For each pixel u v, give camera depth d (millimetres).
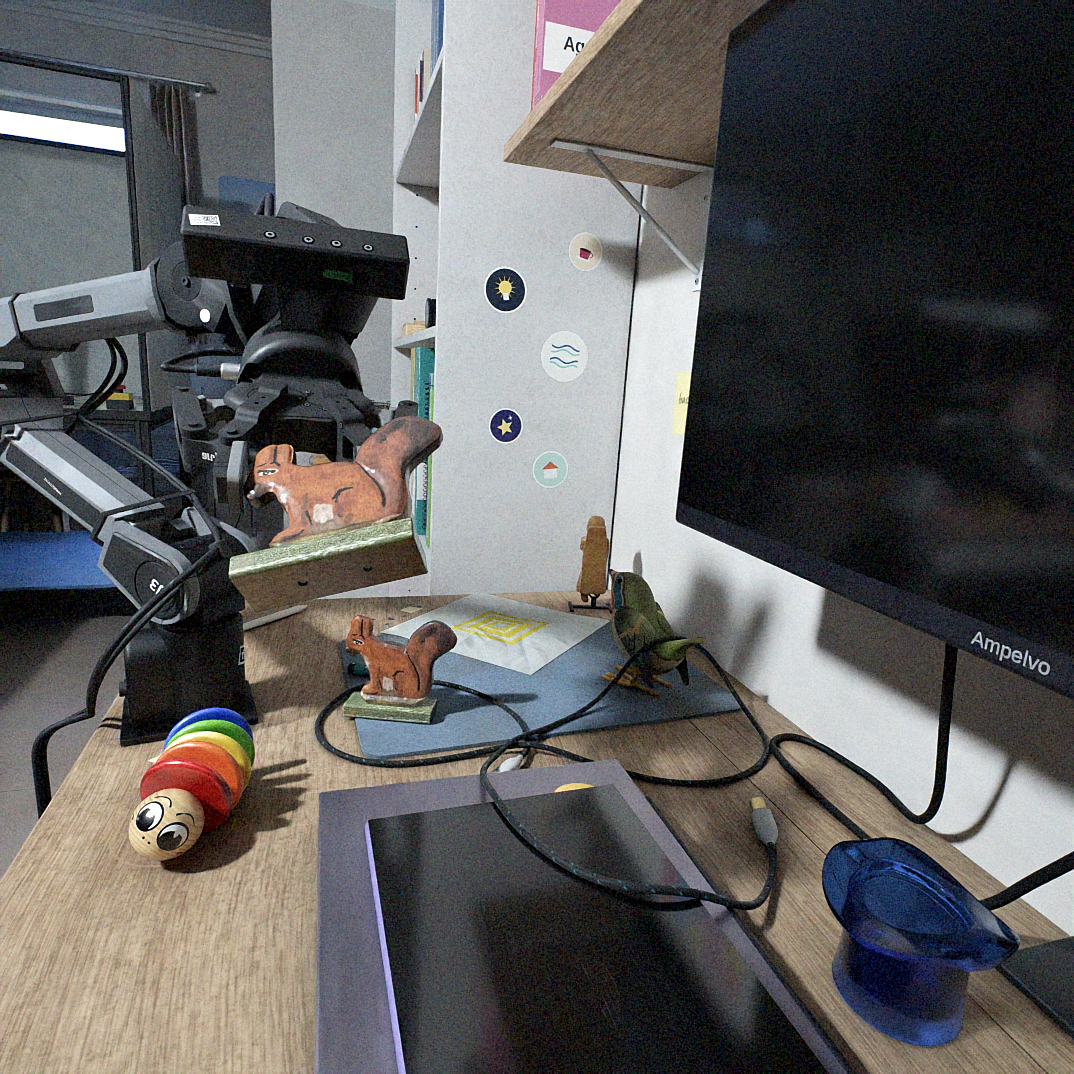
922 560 296
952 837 485
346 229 411
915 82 297
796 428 374
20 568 2543
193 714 475
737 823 487
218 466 325
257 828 449
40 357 580
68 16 3203
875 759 552
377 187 2409
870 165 322
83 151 2837
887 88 312
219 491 320
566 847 404
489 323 925
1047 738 420
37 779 542
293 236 394
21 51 3198
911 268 300
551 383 969
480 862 387
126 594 540
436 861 386
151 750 530
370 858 388
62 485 561
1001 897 360
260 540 3965
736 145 426
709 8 453
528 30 853
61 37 3227
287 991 334
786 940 385
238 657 578
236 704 583
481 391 943
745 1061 282
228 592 564
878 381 318
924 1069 316
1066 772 409
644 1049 284
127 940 357
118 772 499
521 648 763
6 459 575
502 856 393
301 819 461
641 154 743
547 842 408
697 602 817
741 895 418
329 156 2343
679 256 792
